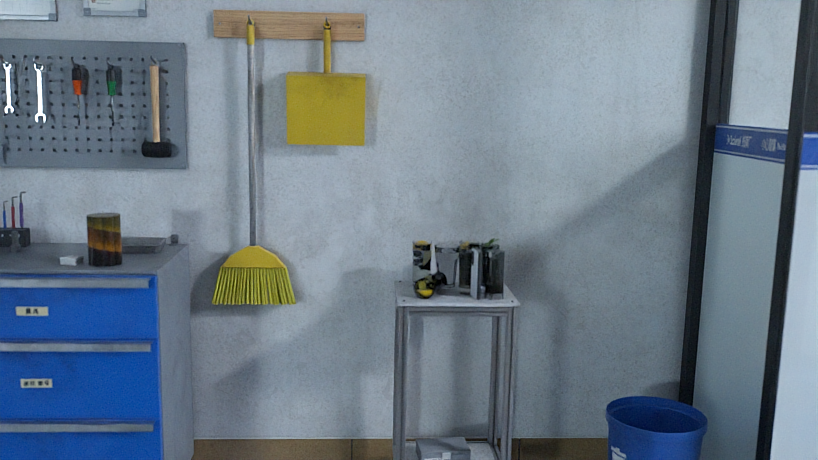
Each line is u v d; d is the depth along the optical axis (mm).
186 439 2818
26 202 2777
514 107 2812
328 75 2683
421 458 2693
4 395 2416
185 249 2769
